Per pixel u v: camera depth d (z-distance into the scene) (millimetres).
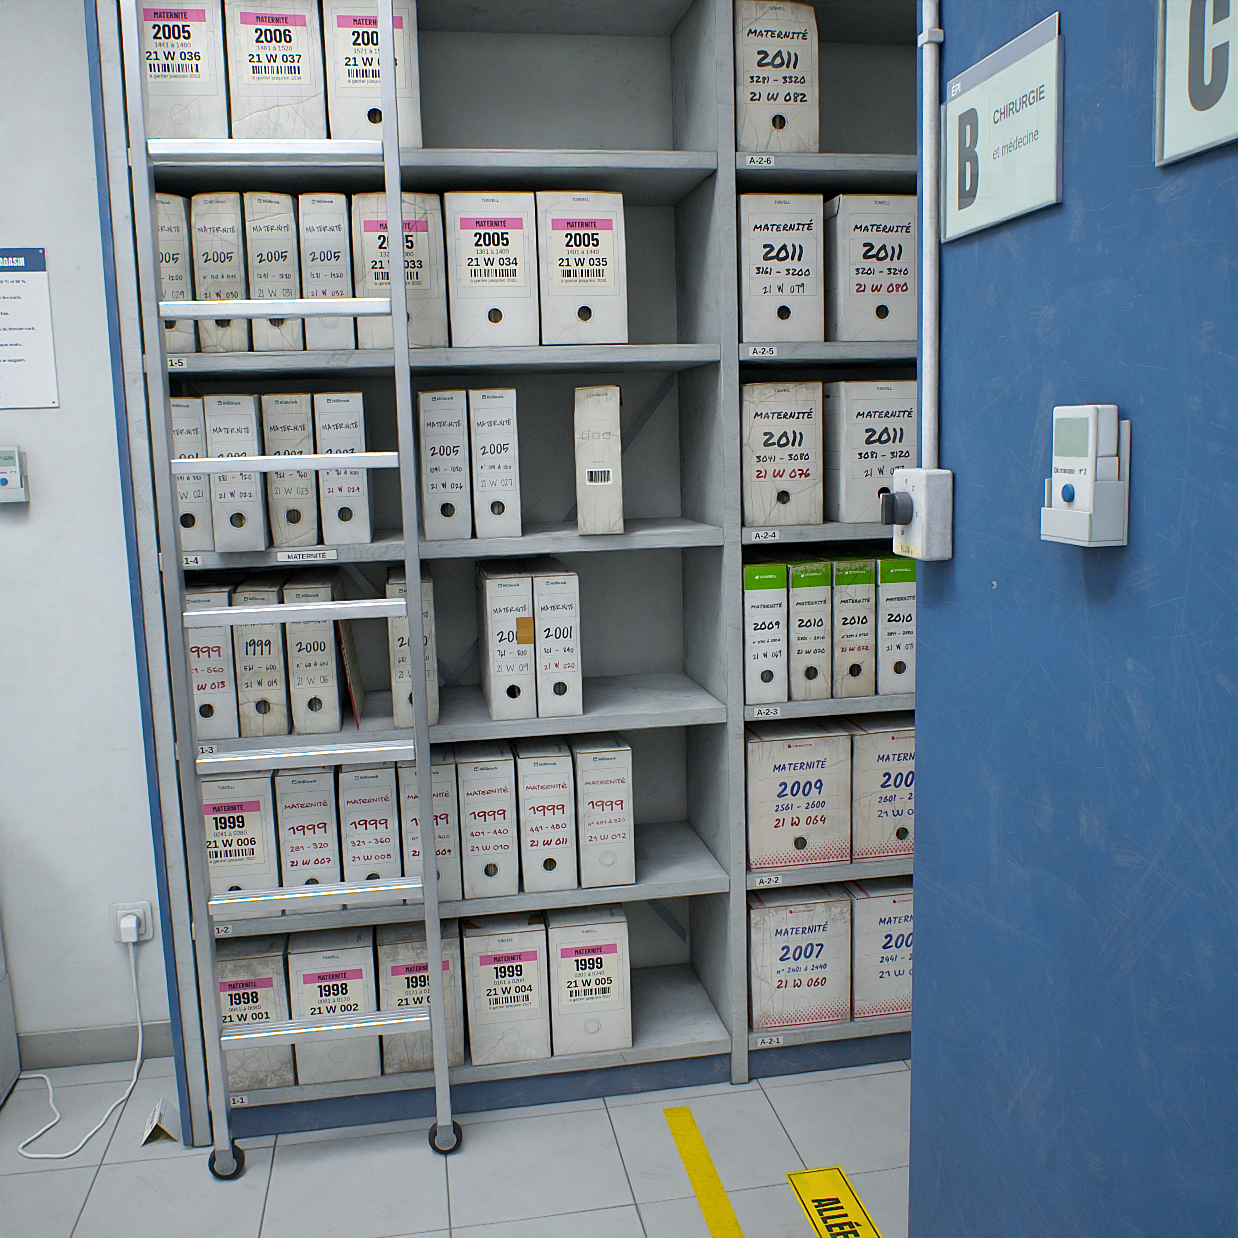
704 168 2110
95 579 2382
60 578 2370
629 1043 2326
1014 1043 1160
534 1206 2011
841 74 2497
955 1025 1291
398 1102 2270
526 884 2246
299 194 2014
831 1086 2357
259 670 2107
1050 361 1030
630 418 2522
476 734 2181
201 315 1882
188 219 1996
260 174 2041
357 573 2451
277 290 2019
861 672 2297
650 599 2584
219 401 1984
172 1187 2081
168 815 2104
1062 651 1038
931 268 1223
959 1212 1302
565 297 2107
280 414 2047
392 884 2075
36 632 2377
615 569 2562
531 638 2181
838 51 2490
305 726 2129
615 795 2245
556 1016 2293
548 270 2094
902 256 2195
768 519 2226
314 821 2156
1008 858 1154
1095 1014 1013
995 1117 1207
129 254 1965
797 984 2367
